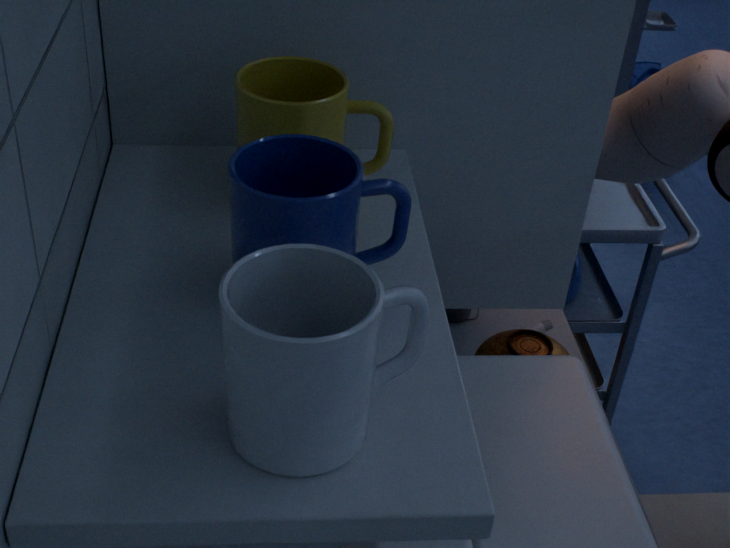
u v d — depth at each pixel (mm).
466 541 603
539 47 752
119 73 737
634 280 3220
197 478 486
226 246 660
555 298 902
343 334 441
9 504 470
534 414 701
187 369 554
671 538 1317
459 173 814
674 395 2752
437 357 577
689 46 5048
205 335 580
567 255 874
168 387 540
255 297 504
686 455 2556
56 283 573
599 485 648
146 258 642
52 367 548
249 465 496
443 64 754
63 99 589
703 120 994
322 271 506
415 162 804
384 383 555
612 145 1079
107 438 505
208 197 712
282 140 600
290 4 716
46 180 545
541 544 604
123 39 722
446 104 775
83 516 462
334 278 505
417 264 657
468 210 837
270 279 504
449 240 854
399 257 663
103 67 733
